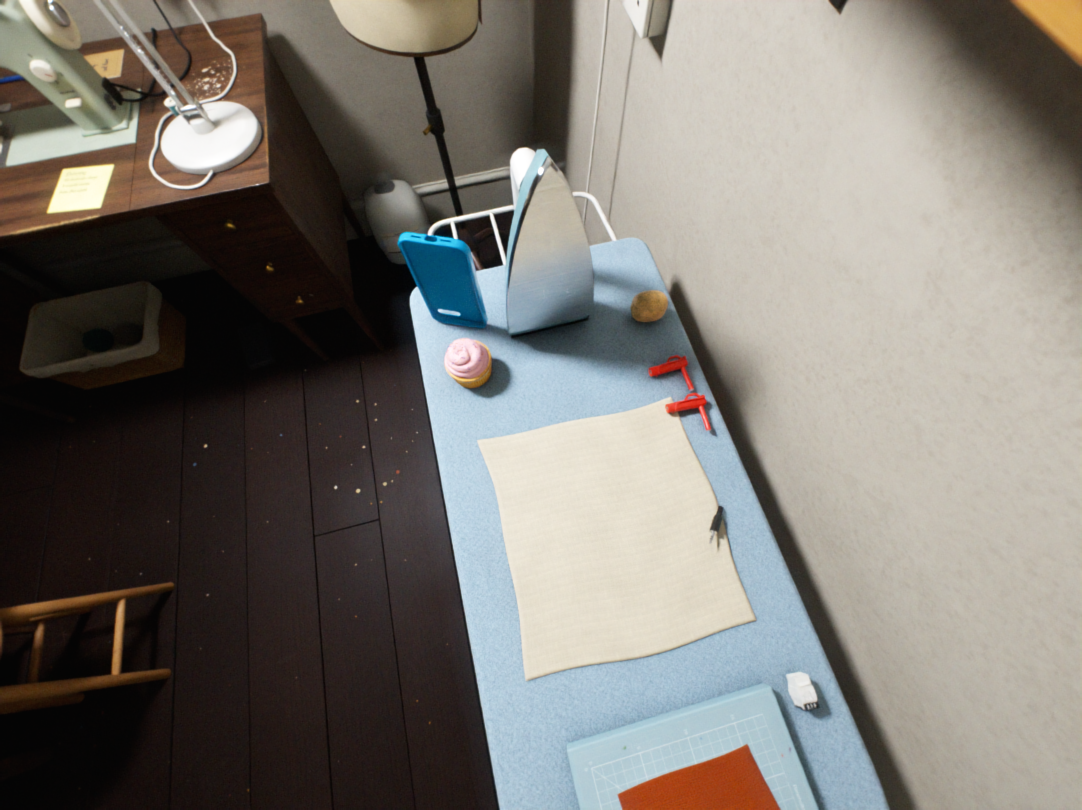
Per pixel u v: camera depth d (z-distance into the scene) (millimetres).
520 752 441
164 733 1196
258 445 1486
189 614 1302
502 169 1687
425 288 563
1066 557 282
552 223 415
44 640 1283
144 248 1590
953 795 424
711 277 627
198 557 1359
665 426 559
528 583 495
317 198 1222
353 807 1133
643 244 665
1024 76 245
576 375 588
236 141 892
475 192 1739
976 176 279
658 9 562
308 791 1146
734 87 481
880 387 391
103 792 1152
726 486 532
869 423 413
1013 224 267
